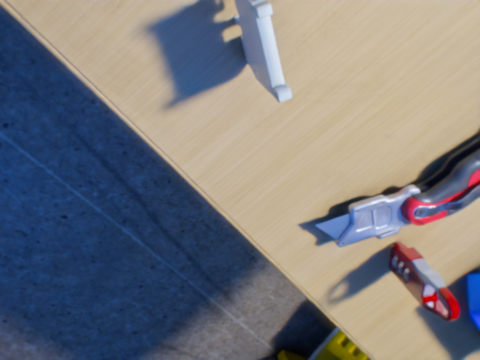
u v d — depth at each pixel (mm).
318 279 366
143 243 1221
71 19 240
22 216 1104
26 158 1045
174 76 265
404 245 370
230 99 280
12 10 232
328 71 288
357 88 299
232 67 271
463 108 326
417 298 347
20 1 231
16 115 1000
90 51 248
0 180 1053
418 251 379
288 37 272
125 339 1350
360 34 283
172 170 1148
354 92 299
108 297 1270
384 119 314
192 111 277
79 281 1224
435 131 329
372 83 300
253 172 307
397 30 288
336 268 365
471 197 330
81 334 1302
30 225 1119
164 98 269
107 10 242
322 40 278
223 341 1455
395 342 423
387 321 408
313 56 281
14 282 1177
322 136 308
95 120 1045
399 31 288
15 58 951
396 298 398
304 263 354
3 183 1058
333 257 359
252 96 283
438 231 375
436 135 331
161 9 248
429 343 436
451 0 288
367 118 311
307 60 281
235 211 317
